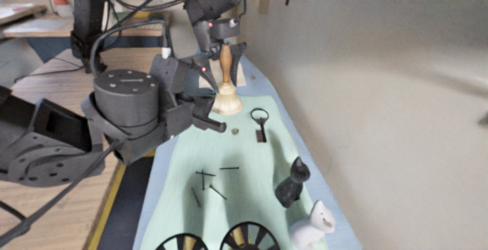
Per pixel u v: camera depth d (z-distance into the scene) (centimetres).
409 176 28.0
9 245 26.8
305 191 37.0
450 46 22.2
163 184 36.9
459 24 21.3
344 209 43.2
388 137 31.0
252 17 117.0
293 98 66.2
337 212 34.2
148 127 21.5
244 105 57.9
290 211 33.9
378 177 33.5
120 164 39.2
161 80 25.1
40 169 17.0
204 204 34.2
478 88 20.1
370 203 35.6
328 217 23.8
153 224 31.3
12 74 177.4
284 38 70.3
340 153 43.2
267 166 41.1
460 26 21.2
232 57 41.1
